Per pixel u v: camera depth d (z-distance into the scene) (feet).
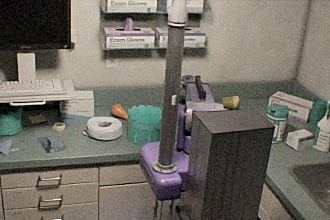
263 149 4.802
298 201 6.026
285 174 6.619
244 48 8.632
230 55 8.616
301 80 9.033
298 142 7.189
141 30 7.640
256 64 8.846
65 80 7.250
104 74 8.114
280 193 6.259
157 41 7.782
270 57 8.864
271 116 7.309
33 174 6.678
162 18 7.965
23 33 6.677
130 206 7.380
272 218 6.649
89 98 7.631
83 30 7.687
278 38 8.735
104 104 8.282
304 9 8.622
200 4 7.608
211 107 5.453
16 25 6.602
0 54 7.480
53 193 6.902
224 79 8.797
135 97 8.387
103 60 8.001
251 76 8.929
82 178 6.925
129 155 6.888
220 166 4.710
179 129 5.510
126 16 7.782
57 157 6.608
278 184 6.370
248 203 5.063
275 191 6.391
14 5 6.477
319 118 7.799
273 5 8.418
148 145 5.745
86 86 8.118
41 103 6.445
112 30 7.523
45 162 6.566
